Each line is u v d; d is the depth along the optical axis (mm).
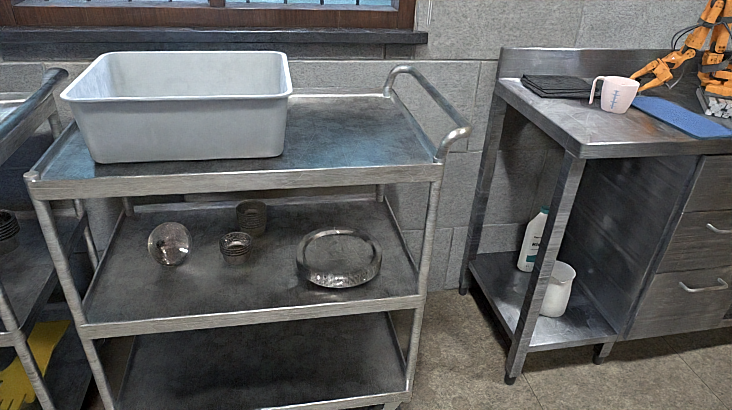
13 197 1440
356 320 1594
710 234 1365
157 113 915
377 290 1203
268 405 1304
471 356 1684
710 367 1690
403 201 1715
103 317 1077
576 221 1744
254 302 1144
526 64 1513
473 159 1681
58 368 1367
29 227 1351
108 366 1566
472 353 1696
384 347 1501
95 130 912
